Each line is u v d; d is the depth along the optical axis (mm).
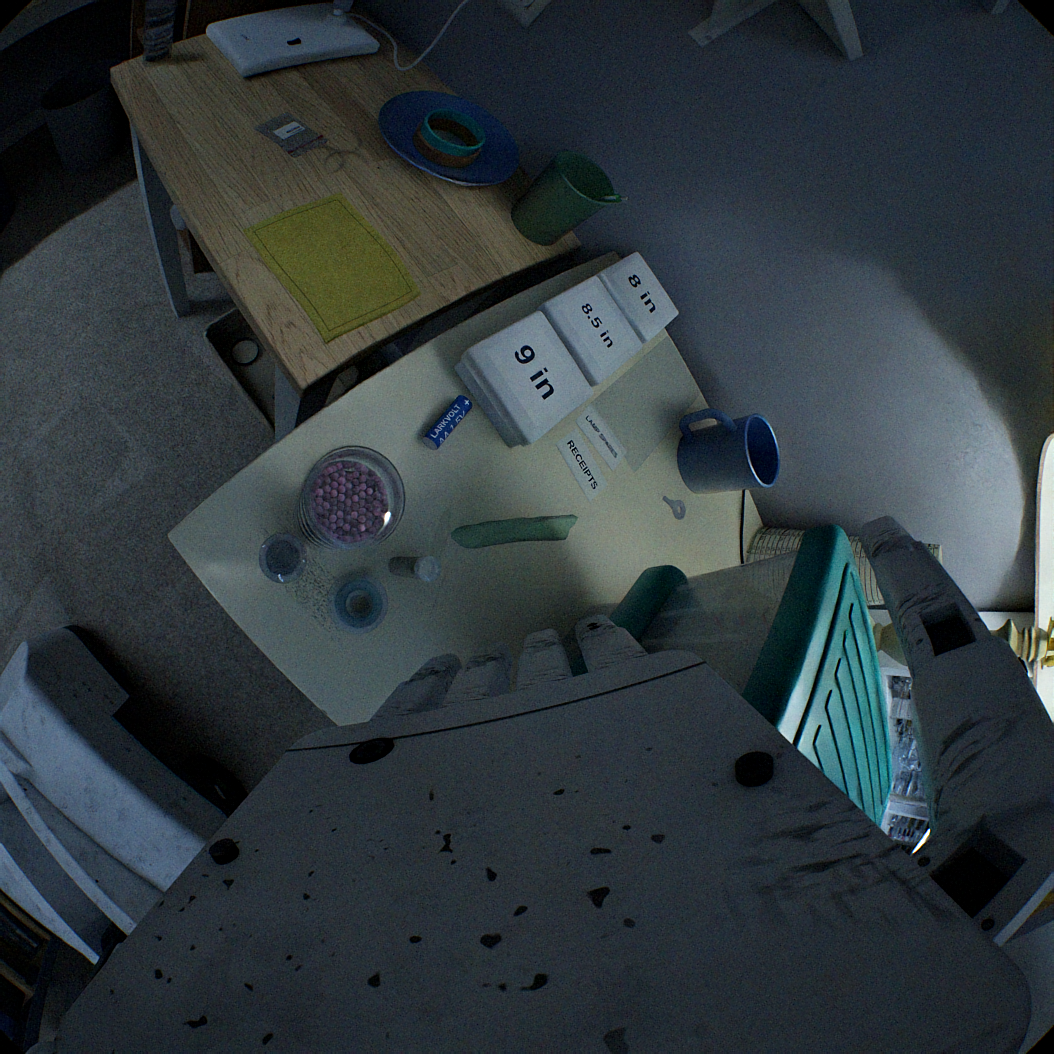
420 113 361
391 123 336
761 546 550
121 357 686
